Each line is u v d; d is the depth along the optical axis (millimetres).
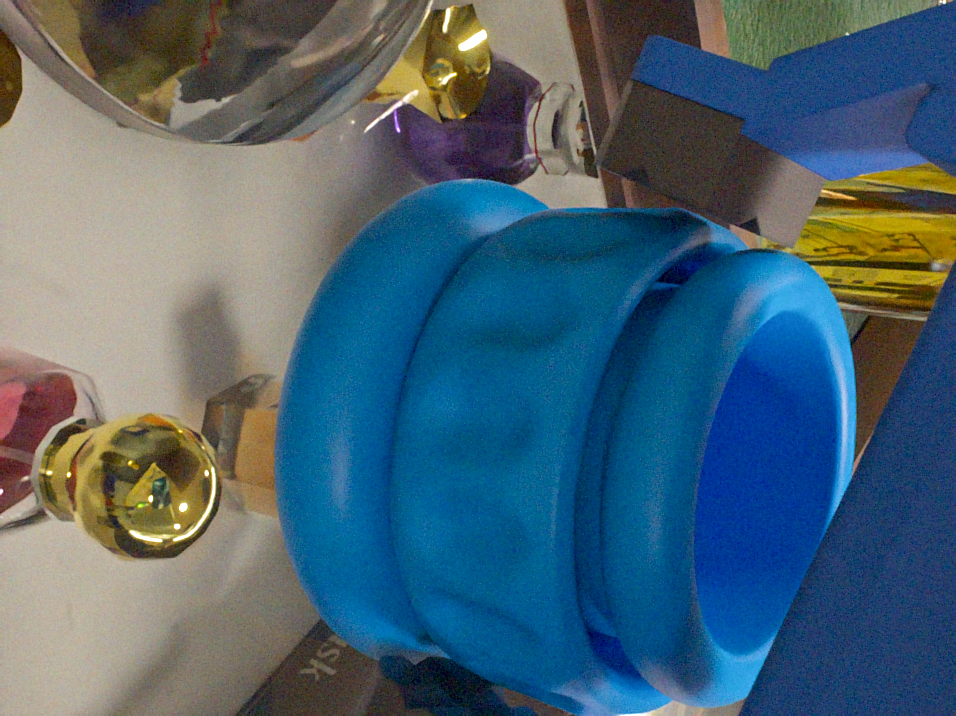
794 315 162
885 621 115
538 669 152
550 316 150
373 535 159
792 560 174
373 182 515
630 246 153
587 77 206
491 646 156
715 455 183
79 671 433
